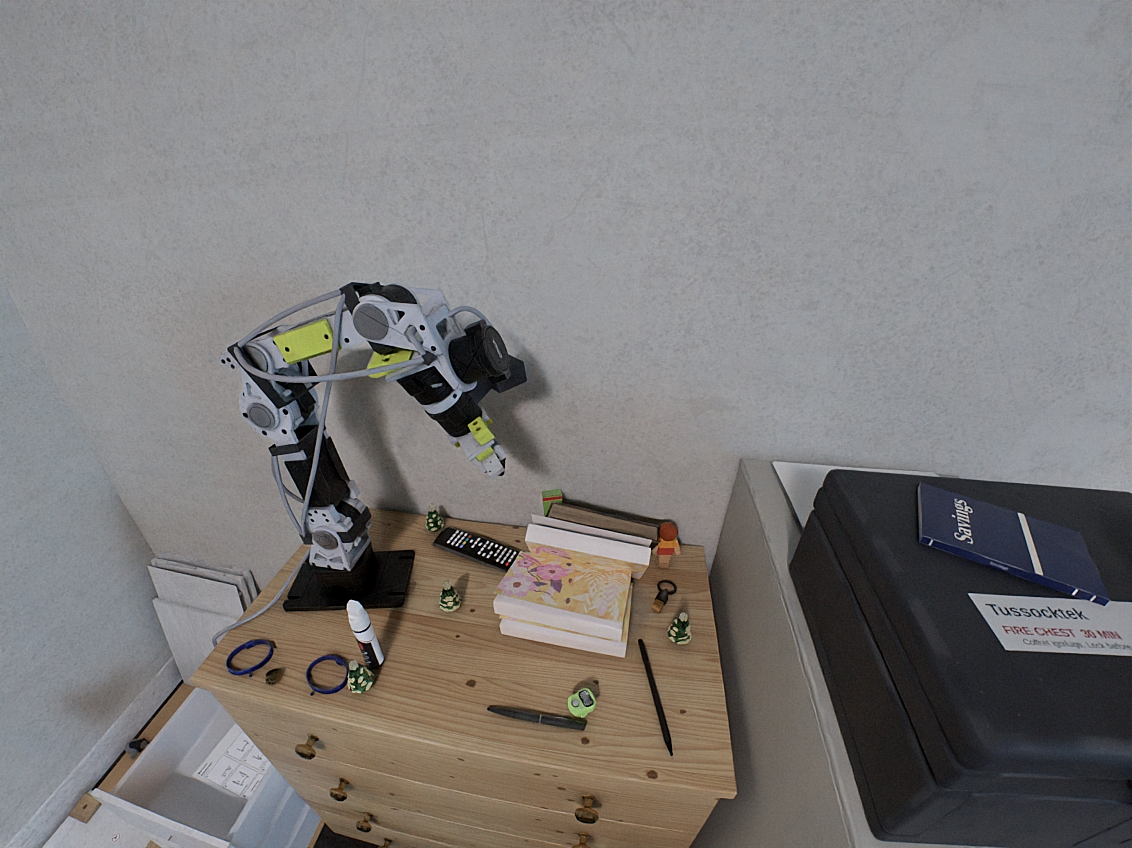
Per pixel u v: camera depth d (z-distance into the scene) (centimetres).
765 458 76.8
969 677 25.0
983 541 34.1
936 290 58.6
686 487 82.7
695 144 55.5
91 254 78.6
